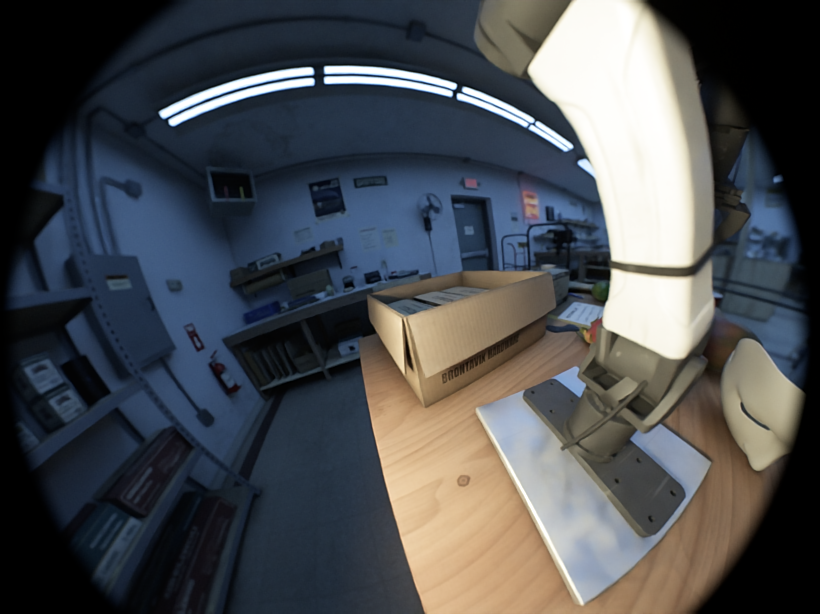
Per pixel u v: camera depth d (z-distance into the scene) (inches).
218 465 19.05
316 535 18.26
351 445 38.14
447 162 80.47
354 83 24.47
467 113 42.37
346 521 21.04
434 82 26.58
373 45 14.94
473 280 21.27
